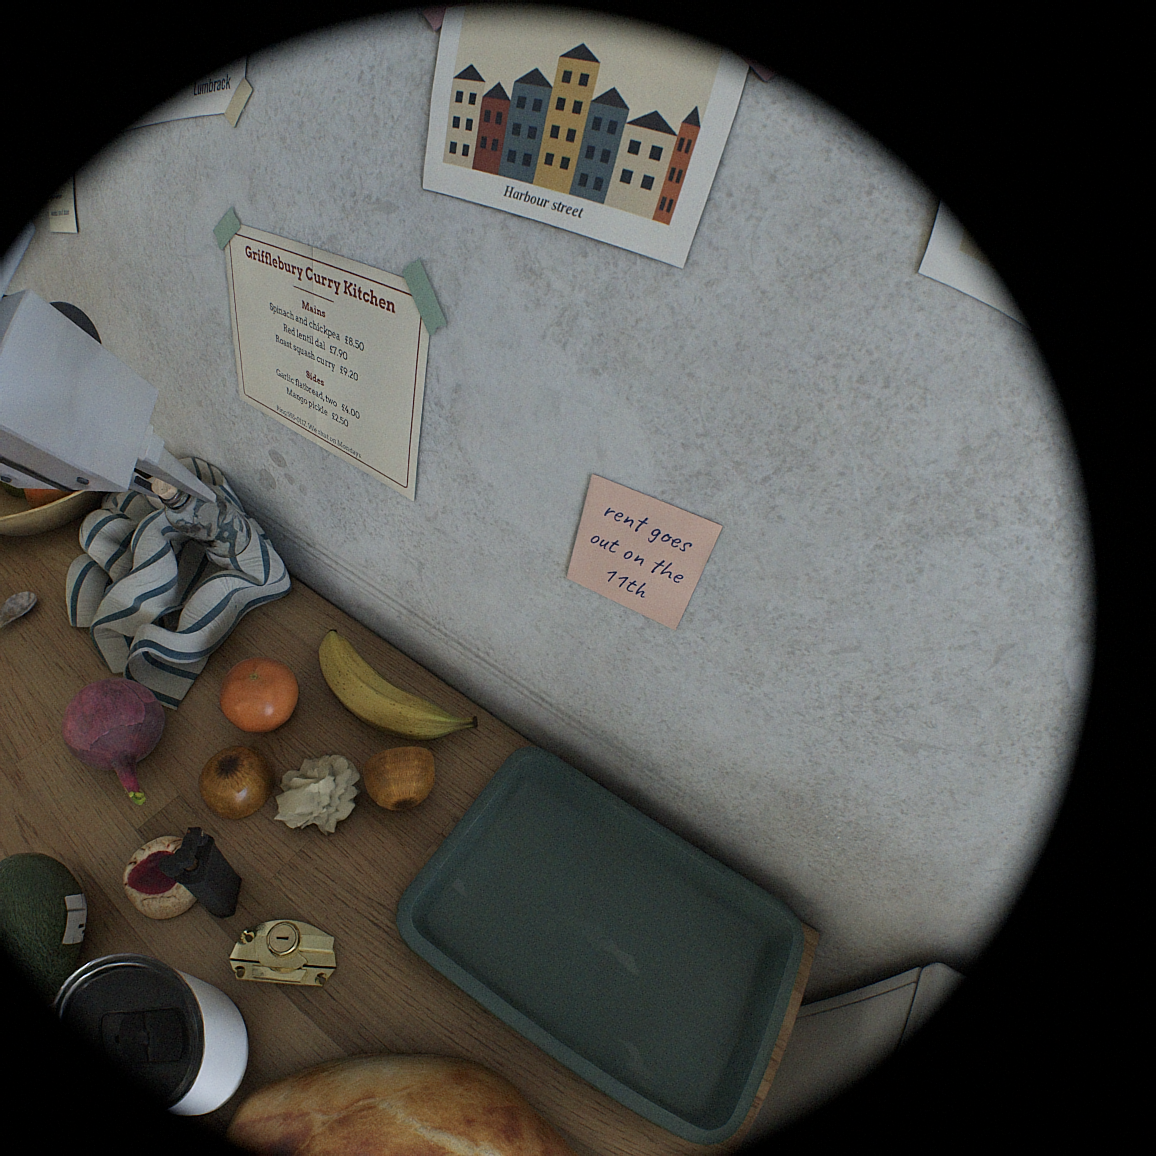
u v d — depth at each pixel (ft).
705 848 1.344
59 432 0.701
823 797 1.030
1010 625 0.664
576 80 0.619
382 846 1.263
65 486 0.851
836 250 0.576
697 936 1.193
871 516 0.718
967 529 0.646
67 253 1.697
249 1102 0.789
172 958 1.007
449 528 1.265
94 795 1.218
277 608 1.753
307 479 1.509
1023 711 0.703
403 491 1.281
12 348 0.598
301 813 1.208
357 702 1.432
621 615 1.096
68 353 0.690
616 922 1.198
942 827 0.891
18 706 1.339
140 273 1.470
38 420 0.663
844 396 0.661
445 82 0.708
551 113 0.663
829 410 0.682
